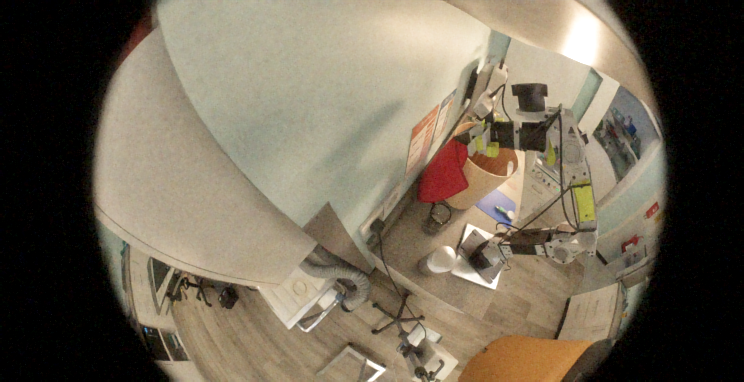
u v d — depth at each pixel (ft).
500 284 3.747
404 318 3.282
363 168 0.819
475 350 2.601
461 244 1.854
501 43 2.912
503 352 1.855
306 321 1.979
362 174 0.843
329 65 0.358
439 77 1.019
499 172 1.785
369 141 0.734
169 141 0.189
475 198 1.800
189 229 0.319
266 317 3.209
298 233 0.974
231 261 0.553
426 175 1.727
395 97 0.710
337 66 0.380
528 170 3.318
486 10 0.401
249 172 0.327
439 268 1.276
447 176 1.506
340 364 2.615
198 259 0.368
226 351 1.855
